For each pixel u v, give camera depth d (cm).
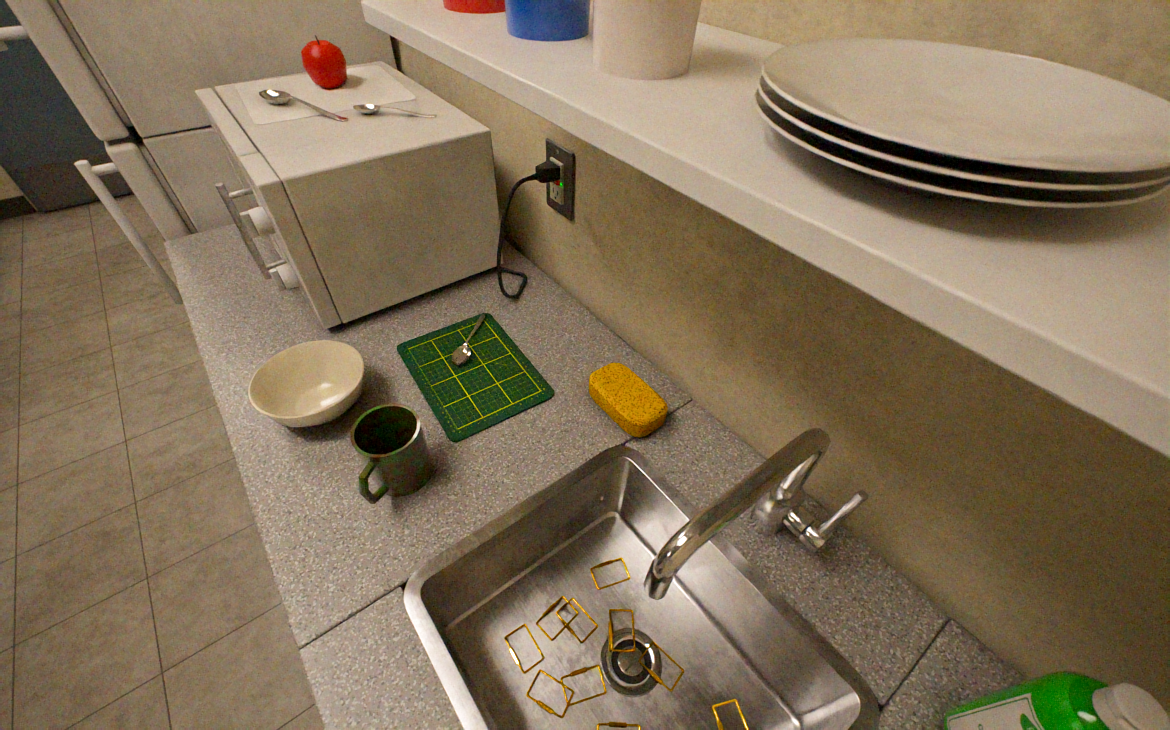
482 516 61.7
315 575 56.1
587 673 64.0
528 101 36.3
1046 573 46.1
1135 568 40.2
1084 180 20.9
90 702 121.9
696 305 69.0
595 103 32.6
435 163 76.8
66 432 177.5
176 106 94.7
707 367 72.9
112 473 166.4
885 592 56.4
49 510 156.6
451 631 67.1
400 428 64.8
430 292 92.9
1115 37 29.4
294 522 60.5
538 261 101.8
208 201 107.0
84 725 118.7
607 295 86.3
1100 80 27.3
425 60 104.0
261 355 80.3
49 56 81.7
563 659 65.1
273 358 71.0
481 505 62.7
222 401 73.4
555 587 71.5
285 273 77.2
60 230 269.4
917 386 48.4
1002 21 32.9
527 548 68.7
